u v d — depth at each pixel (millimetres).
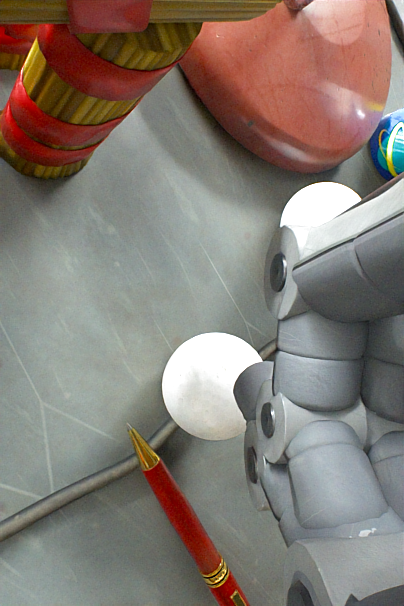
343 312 64
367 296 55
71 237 164
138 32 95
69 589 159
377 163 284
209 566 181
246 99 192
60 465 158
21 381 151
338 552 56
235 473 208
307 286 66
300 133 210
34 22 74
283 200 234
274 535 222
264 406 82
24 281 153
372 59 237
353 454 70
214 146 207
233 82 187
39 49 104
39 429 155
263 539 217
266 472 82
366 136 245
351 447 71
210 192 204
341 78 218
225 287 208
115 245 174
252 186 220
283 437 74
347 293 58
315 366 72
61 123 123
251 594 211
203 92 192
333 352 72
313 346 72
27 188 155
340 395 73
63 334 161
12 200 152
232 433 162
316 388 73
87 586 163
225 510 203
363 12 224
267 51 192
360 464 69
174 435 188
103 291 171
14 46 139
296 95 204
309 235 71
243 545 209
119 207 176
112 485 170
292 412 74
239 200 215
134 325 178
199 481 195
